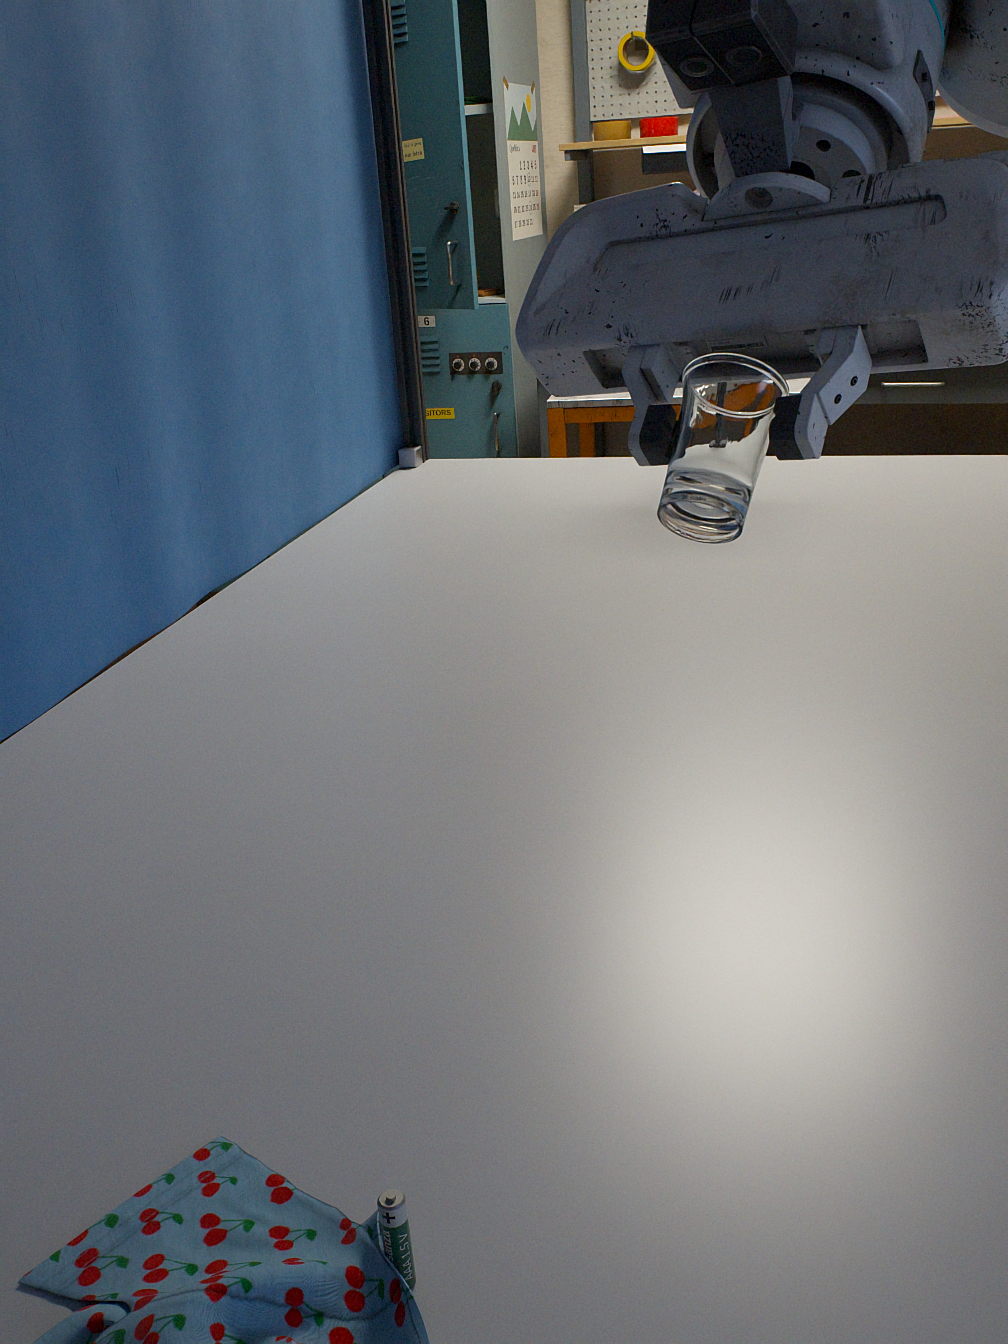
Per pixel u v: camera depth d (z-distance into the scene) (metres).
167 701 1.045
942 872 0.720
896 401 3.049
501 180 3.269
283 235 1.452
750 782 0.840
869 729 0.905
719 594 1.209
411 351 1.800
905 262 0.440
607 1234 0.490
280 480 1.473
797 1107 0.549
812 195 0.472
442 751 0.918
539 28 3.509
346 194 1.633
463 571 1.334
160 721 1.006
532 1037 0.607
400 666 1.085
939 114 3.298
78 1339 0.451
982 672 0.988
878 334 0.456
